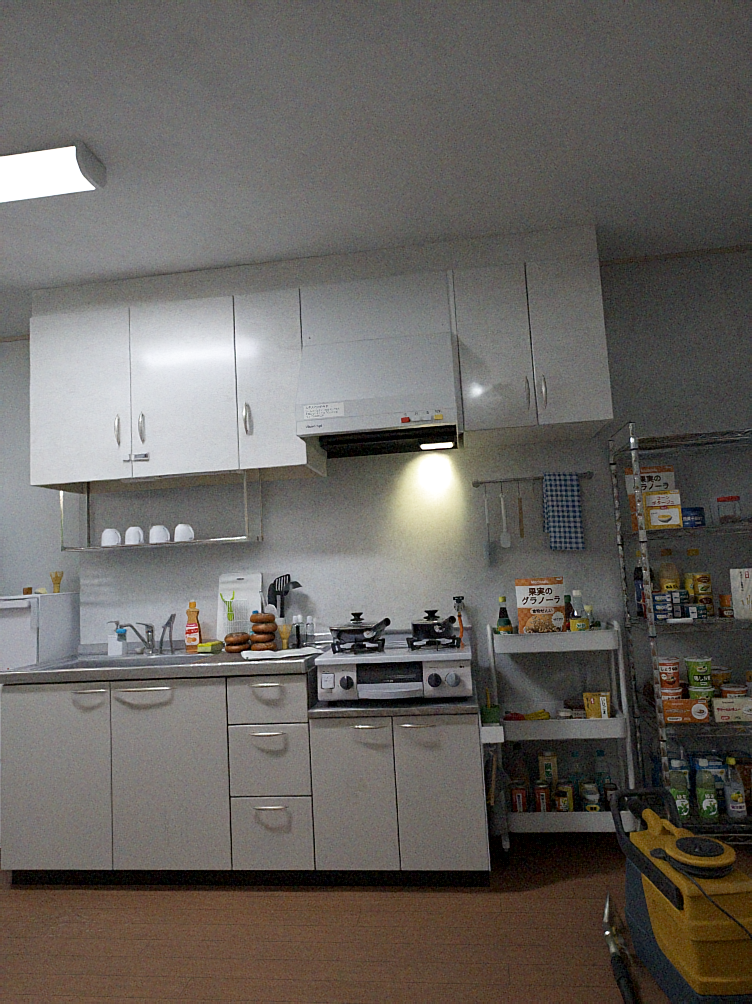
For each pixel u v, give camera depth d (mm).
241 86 1728
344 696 2329
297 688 2341
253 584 2926
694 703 2356
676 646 2689
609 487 2782
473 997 1685
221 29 1545
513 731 2408
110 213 2286
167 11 1488
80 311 2797
